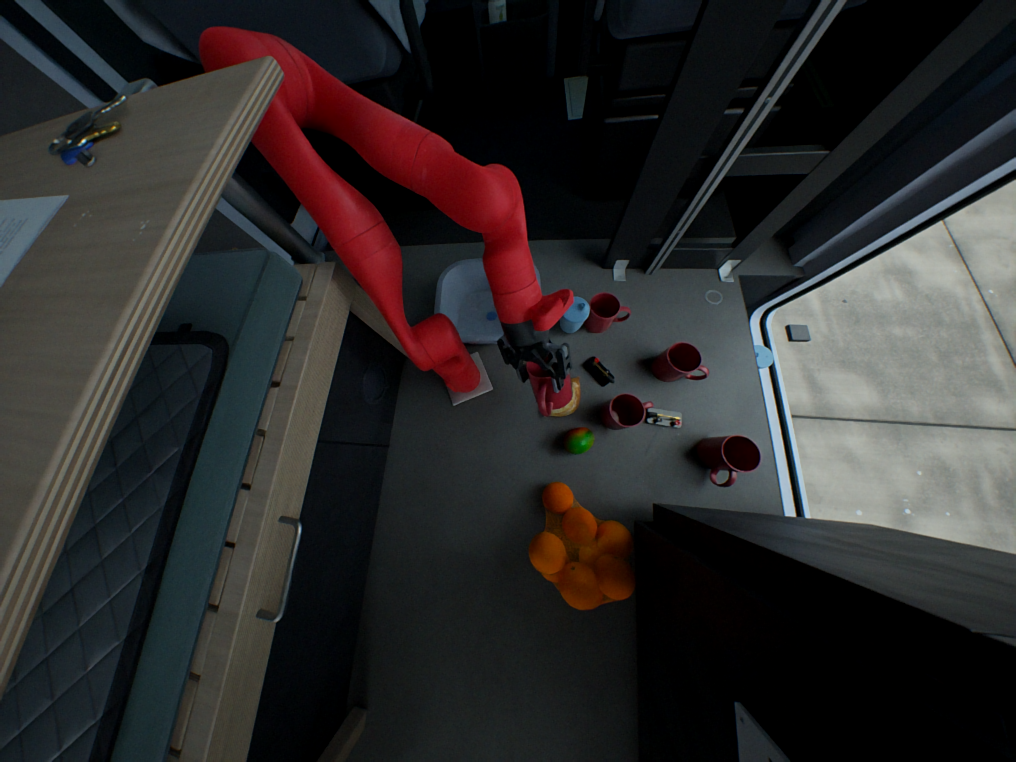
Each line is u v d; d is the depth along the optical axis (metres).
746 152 0.491
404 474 0.772
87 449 0.099
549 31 1.032
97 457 0.102
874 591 0.199
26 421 0.100
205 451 0.320
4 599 0.081
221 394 0.338
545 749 0.545
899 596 0.191
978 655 0.147
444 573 0.680
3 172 0.189
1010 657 0.136
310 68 0.317
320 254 0.544
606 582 0.495
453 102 1.250
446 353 0.519
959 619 0.161
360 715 0.595
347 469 0.584
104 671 0.244
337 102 0.323
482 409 0.790
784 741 0.224
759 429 0.655
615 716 0.543
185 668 0.299
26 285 0.131
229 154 0.143
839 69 0.659
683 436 0.681
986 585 0.222
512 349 0.534
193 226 0.129
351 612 0.608
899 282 1.248
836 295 1.283
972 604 0.184
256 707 0.340
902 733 0.153
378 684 0.629
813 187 0.527
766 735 0.238
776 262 0.771
